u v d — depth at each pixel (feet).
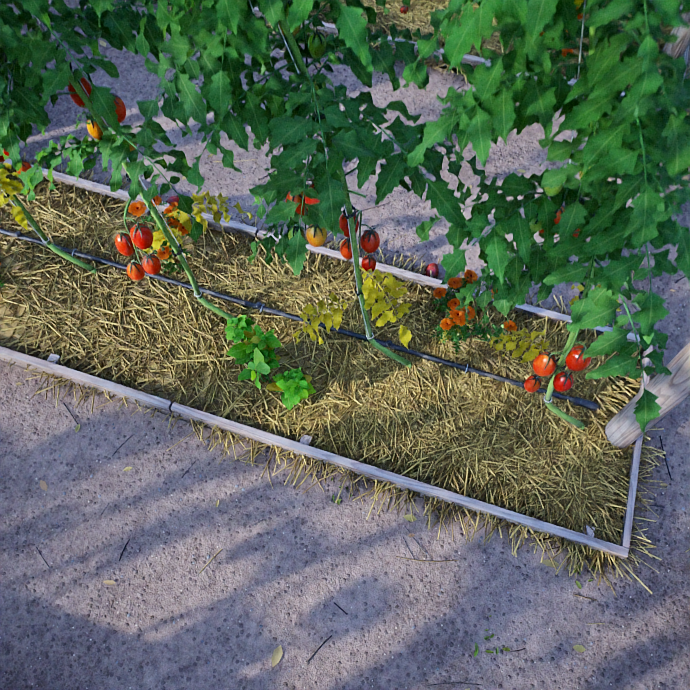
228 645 5.083
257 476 5.723
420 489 5.484
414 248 6.922
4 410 5.967
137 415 5.969
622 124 2.397
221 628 5.139
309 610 5.212
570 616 5.232
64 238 6.661
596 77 2.484
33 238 6.617
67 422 5.923
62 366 5.949
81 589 5.256
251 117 3.361
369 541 5.476
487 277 3.843
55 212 6.813
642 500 5.551
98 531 5.475
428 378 6.000
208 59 3.020
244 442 5.870
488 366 6.053
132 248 5.025
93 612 5.176
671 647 5.140
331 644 5.098
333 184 3.070
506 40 2.473
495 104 2.776
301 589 5.286
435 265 6.678
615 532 5.400
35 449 5.799
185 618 5.169
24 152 7.454
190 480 5.694
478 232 3.295
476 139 2.800
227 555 5.402
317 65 8.220
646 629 5.199
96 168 7.362
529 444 5.686
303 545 5.452
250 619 5.175
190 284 6.388
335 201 3.082
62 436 5.860
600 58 2.496
